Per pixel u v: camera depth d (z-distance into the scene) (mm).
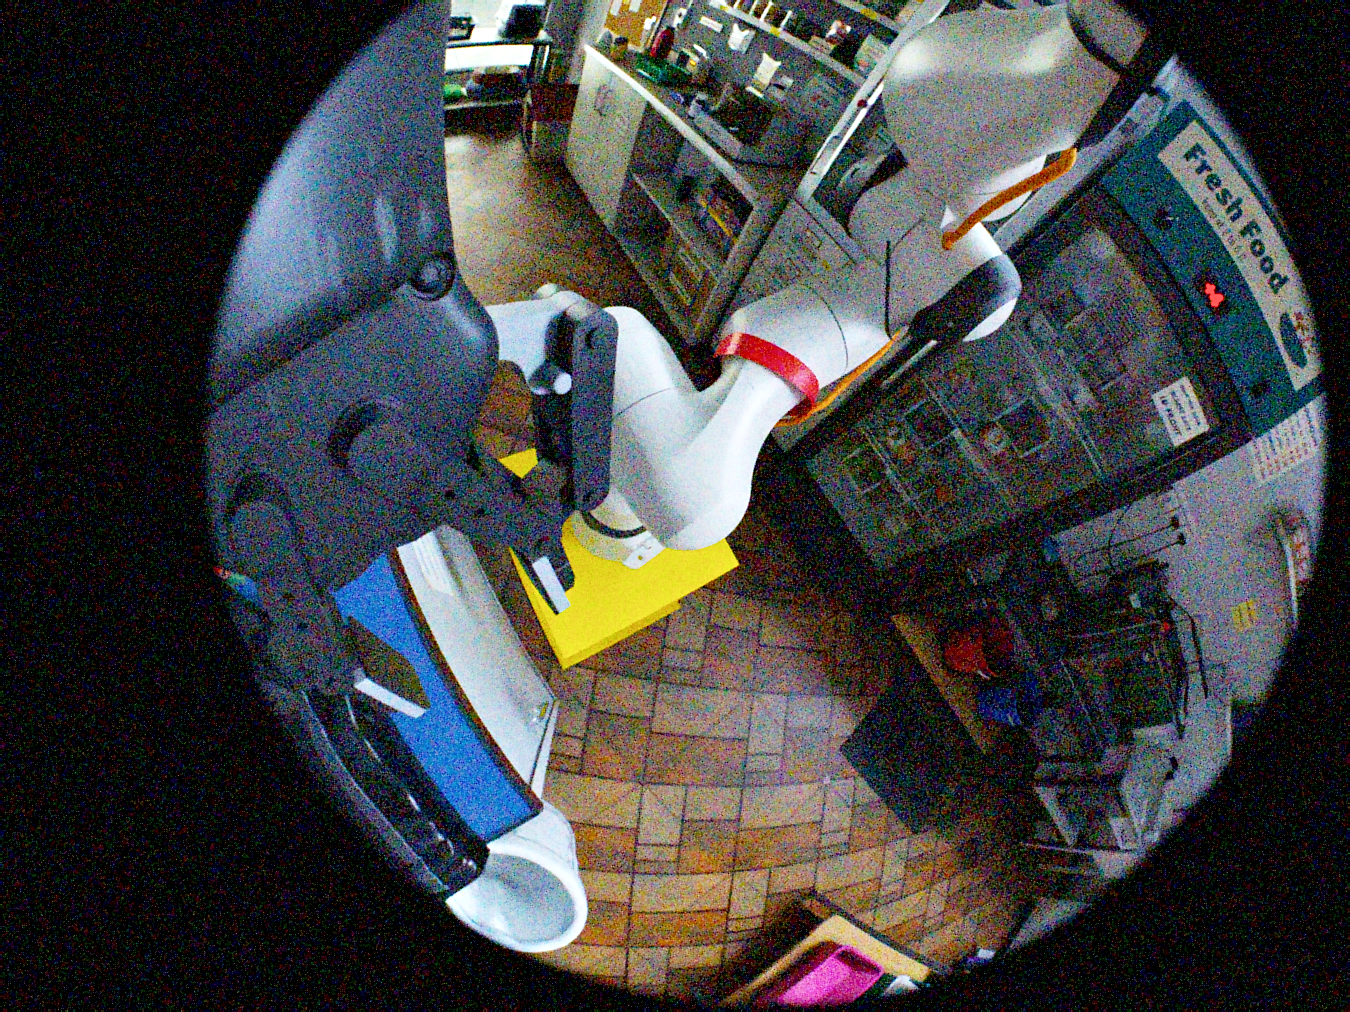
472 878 167
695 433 304
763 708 1245
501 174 1824
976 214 220
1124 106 74
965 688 1503
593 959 487
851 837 1088
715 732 1134
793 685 1334
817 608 1535
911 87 150
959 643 1459
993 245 290
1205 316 400
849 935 715
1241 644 678
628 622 554
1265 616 594
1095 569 1171
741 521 1567
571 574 121
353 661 56
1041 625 1037
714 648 1281
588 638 515
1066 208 745
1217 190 290
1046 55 85
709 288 1611
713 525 305
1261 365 332
